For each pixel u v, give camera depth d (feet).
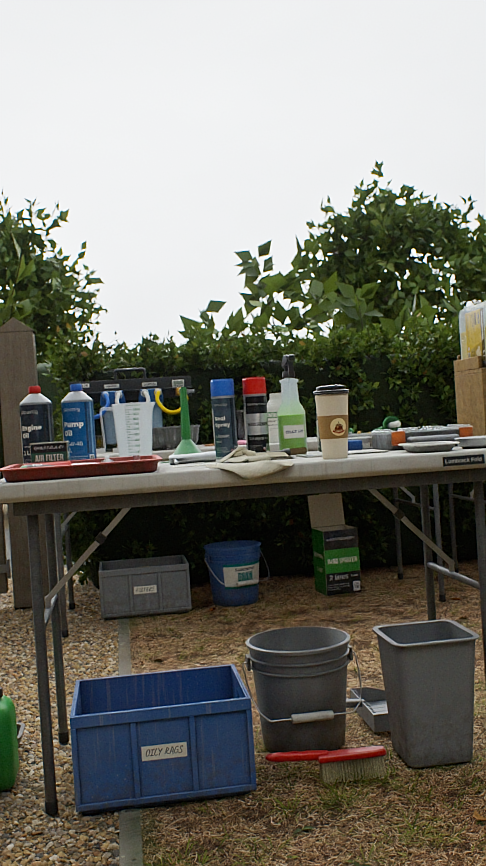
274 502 15.727
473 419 8.410
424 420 16.117
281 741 7.397
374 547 15.989
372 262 158.284
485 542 7.138
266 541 15.708
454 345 15.558
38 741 8.160
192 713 6.585
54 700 9.414
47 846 6.074
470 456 6.784
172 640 11.706
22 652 11.566
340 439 6.807
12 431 14.441
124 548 15.353
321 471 6.620
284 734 7.374
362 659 10.212
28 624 13.253
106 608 13.160
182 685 7.526
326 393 6.770
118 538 15.338
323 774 6.808
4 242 150.439
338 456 6.810
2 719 7.037
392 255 159.831
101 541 7.359
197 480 6.488
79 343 15.146
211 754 6.626
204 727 6.618
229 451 8.182
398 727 7.141
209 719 6.624
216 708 6.611
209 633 11.954
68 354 15.078
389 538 16.028
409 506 16.080
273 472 6.499
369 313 32.690
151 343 15.062
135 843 6.012
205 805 6.564
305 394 15.802
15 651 11.632
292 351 15.635
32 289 149.375
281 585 15.080
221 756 6.637
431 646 6.907
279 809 6.426
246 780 6.665
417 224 160.493
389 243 157.381
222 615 13.011
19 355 14.454
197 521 15.533
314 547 14.314
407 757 7.002
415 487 16.096
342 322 33.014
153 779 6.565
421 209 158.910
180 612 13.335
